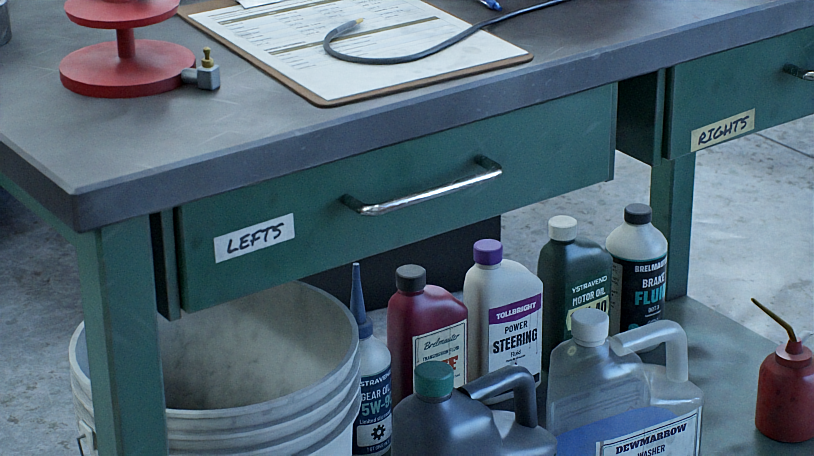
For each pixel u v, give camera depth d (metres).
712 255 3.250
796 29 1.791
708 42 1.721
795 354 2.276
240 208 1.492
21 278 3.202
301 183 1.520
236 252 1.505
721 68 1.784
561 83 1.624
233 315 1.959
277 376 1.978
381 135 1.520
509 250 3.280
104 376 1.493
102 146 1.440
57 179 1.384
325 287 3.008
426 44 1.642
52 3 1.784
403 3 1.754
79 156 1.421
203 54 1.639
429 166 1.600
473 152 1.625
